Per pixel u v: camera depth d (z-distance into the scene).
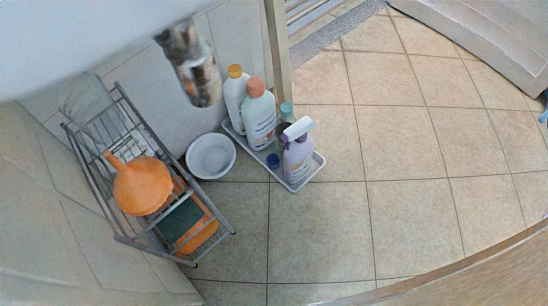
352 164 0.865
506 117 0.943
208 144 0.890
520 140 0.882
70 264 0.244
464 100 0.992
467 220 0.742
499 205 0.756
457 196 0.786
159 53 0.587
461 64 1.104
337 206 0.795
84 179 0.495
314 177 0.847
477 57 1.133
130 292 0.331
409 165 0.854
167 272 0.553
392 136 0.914
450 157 0.861
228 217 0.788
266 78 0.978
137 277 0.391
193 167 0.832
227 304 0.658
